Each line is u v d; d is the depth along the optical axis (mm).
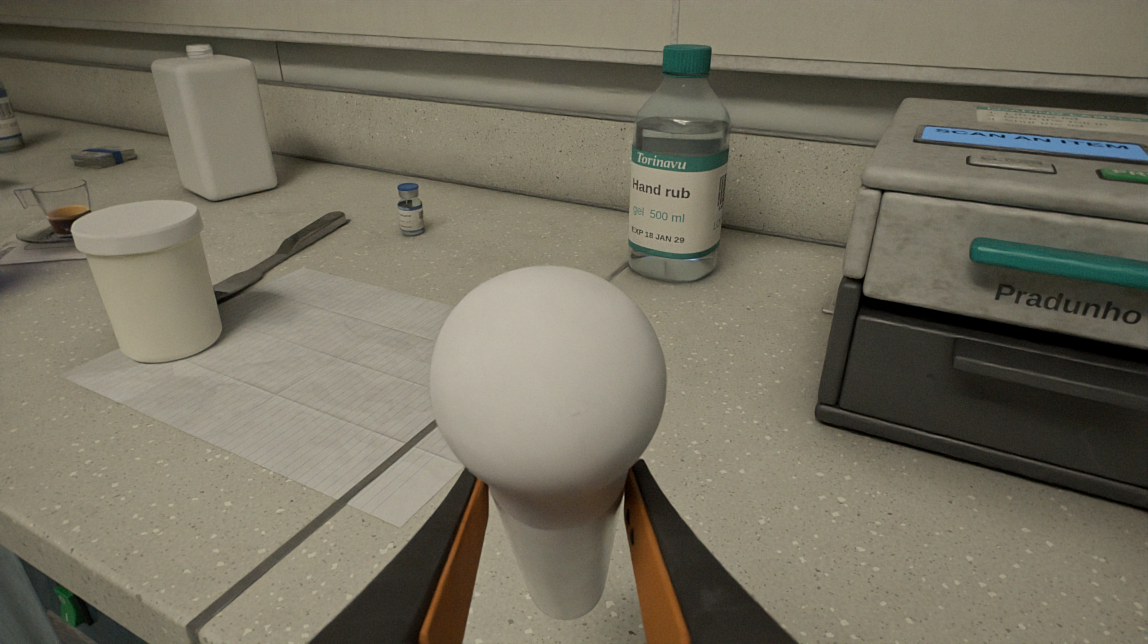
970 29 533
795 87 644
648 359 112
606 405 105
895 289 352
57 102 1227
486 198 810
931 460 379
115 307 448
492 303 111
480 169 842
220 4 903
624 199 764
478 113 810
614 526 163
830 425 408
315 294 570
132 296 442
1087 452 340
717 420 412
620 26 662
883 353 368
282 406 424
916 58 557
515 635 279
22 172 912
